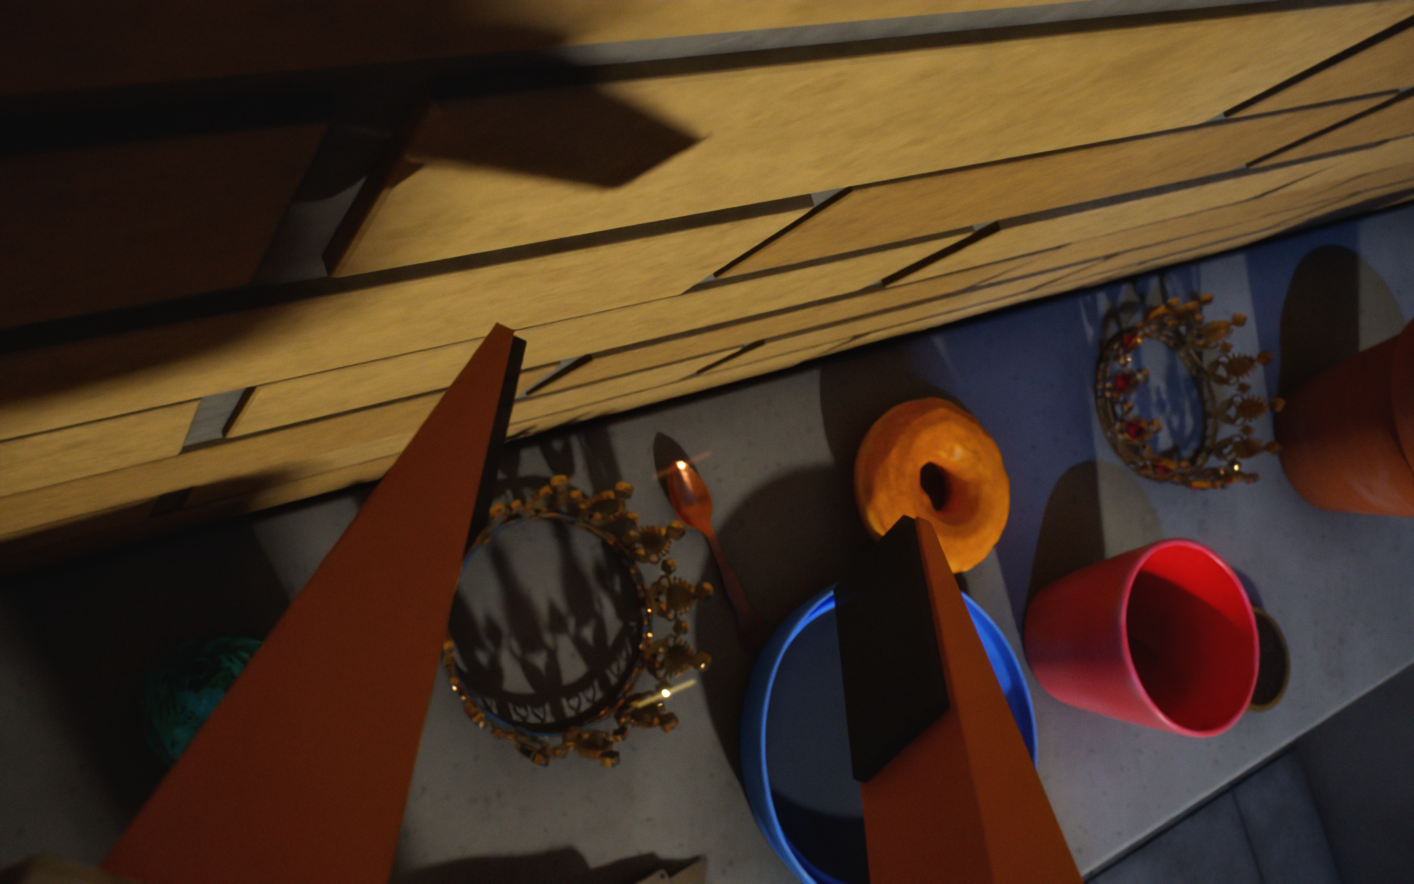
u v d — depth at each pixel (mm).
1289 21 219
